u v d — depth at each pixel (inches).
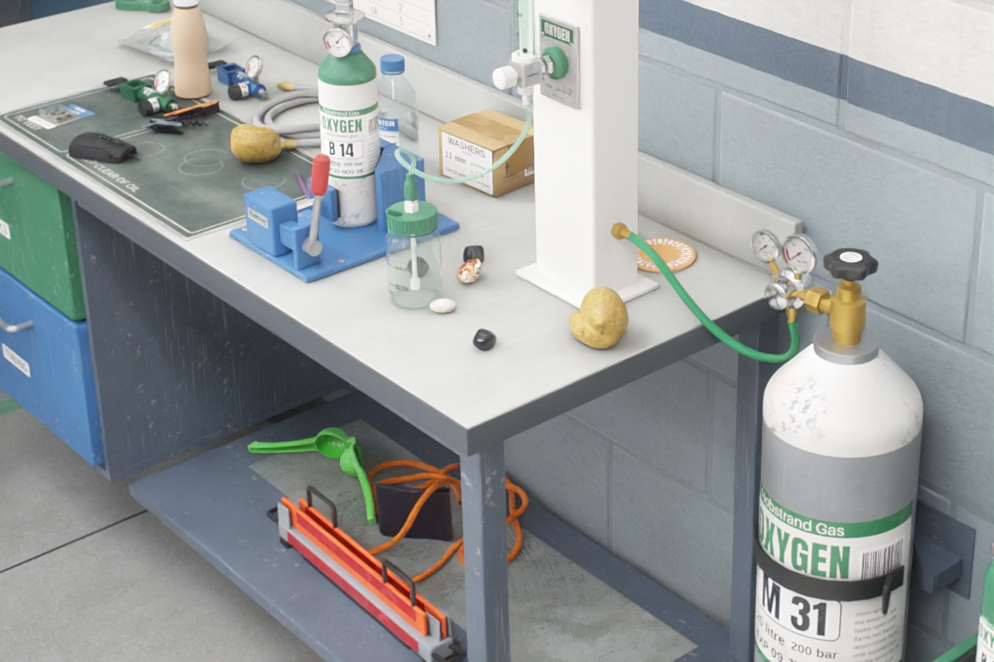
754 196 101.91
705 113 103.09
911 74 90.97
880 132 93.55
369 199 104.82
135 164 114.58
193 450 150.45
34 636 128.79
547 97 95.27
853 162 95.57
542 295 98.62
